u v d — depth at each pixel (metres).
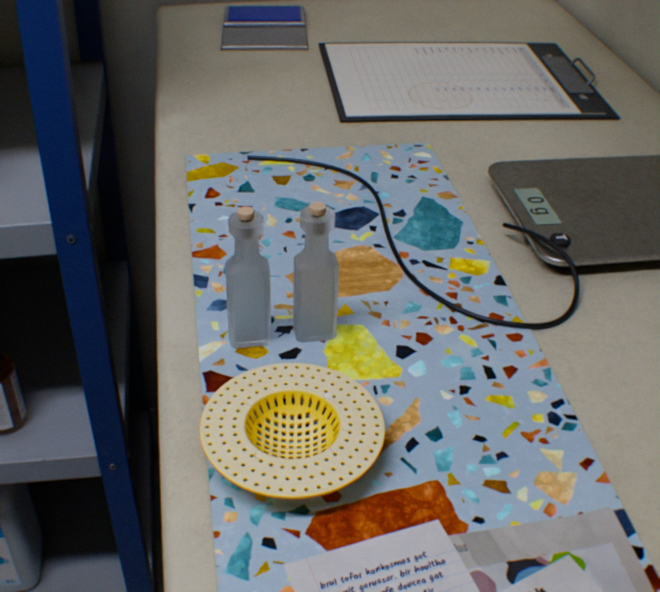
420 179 0.829
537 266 0.722
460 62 1.059
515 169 0.817
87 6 1.204
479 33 1.156
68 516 1.481
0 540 1.265
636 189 0.796
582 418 0.582
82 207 0.897
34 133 1.065
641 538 0.502
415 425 0.571
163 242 0.736
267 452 0.540
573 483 0.534
